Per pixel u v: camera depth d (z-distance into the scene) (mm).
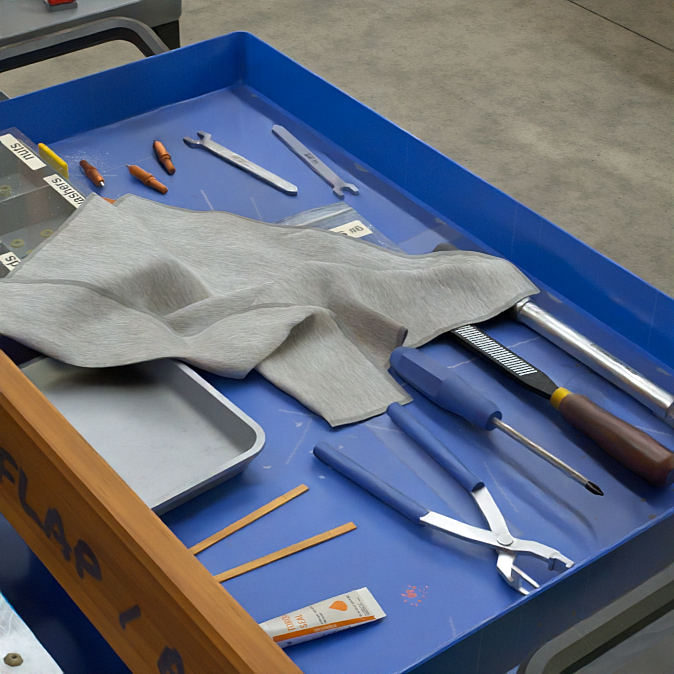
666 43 3353
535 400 1052
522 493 974
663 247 2676
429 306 1125
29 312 1043
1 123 1289
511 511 960
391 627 879
